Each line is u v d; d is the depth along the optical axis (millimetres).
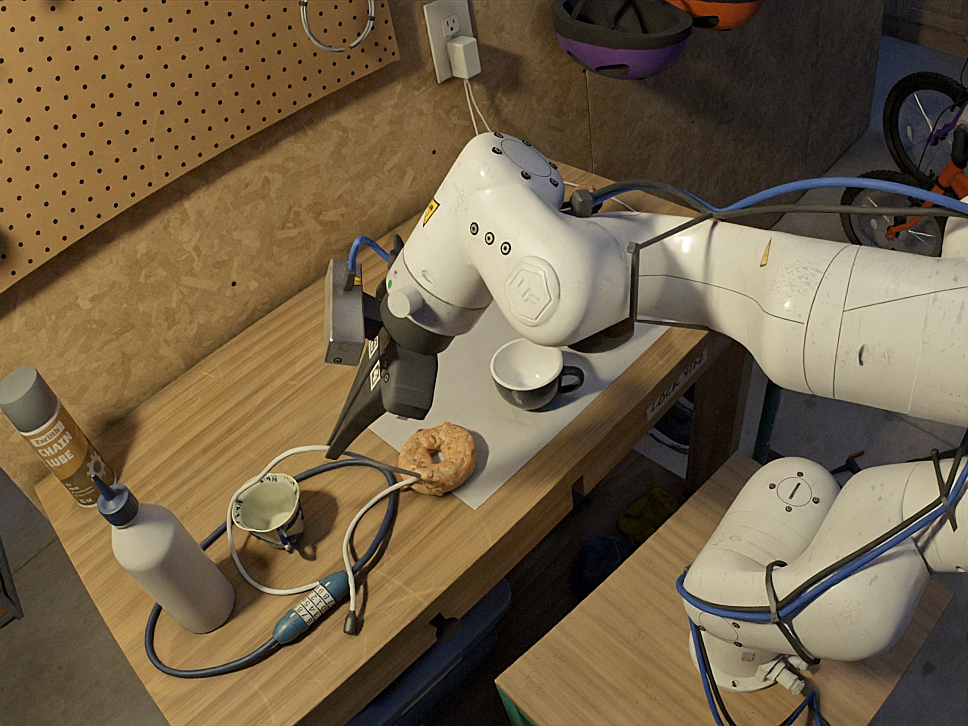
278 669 669
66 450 787
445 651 1103
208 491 846
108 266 865
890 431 1755
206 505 831
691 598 536
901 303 315
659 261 477
